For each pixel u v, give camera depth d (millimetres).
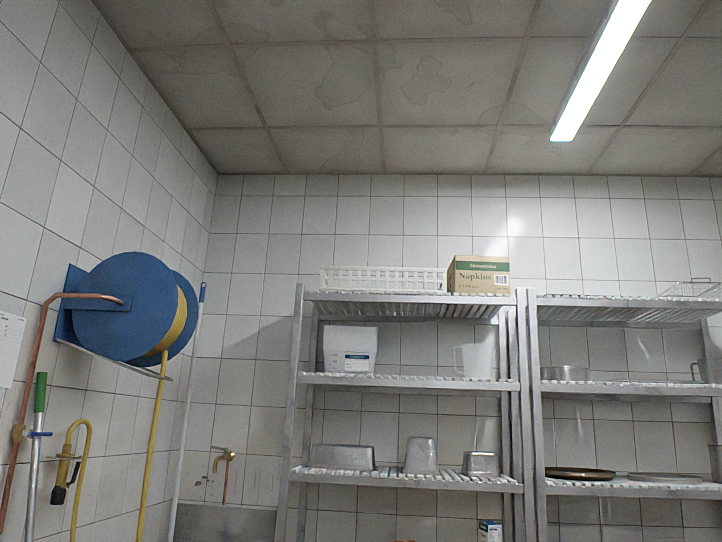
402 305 2551
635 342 2622
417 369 2677
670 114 2321
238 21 1906
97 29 1868
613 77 2103
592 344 2638
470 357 2673
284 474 2092
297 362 2232
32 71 1542
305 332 2788
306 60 2103
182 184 2642
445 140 2647
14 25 1459
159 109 2372
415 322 2701
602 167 2826
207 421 2687
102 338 1671
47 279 1642
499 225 2879
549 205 2890
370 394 2659
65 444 1655
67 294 1603
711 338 2593
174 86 2304
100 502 1945
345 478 2074
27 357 1554
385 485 2053
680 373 2555
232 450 2632
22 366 1533
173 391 2579
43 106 1599
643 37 1871
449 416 2592
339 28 1921
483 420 2572
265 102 2398
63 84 1691
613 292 2710
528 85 2187
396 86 2242
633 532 2358
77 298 1708
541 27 1863
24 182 1528
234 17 1887
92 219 1879
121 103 2050
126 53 2072
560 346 2649
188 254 2735
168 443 2527
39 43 1567
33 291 1578
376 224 2944
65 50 1693
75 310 1710
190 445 2657
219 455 2629
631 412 2521
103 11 1869
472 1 1765
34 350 1555
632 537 2352
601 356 2616
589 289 2726
